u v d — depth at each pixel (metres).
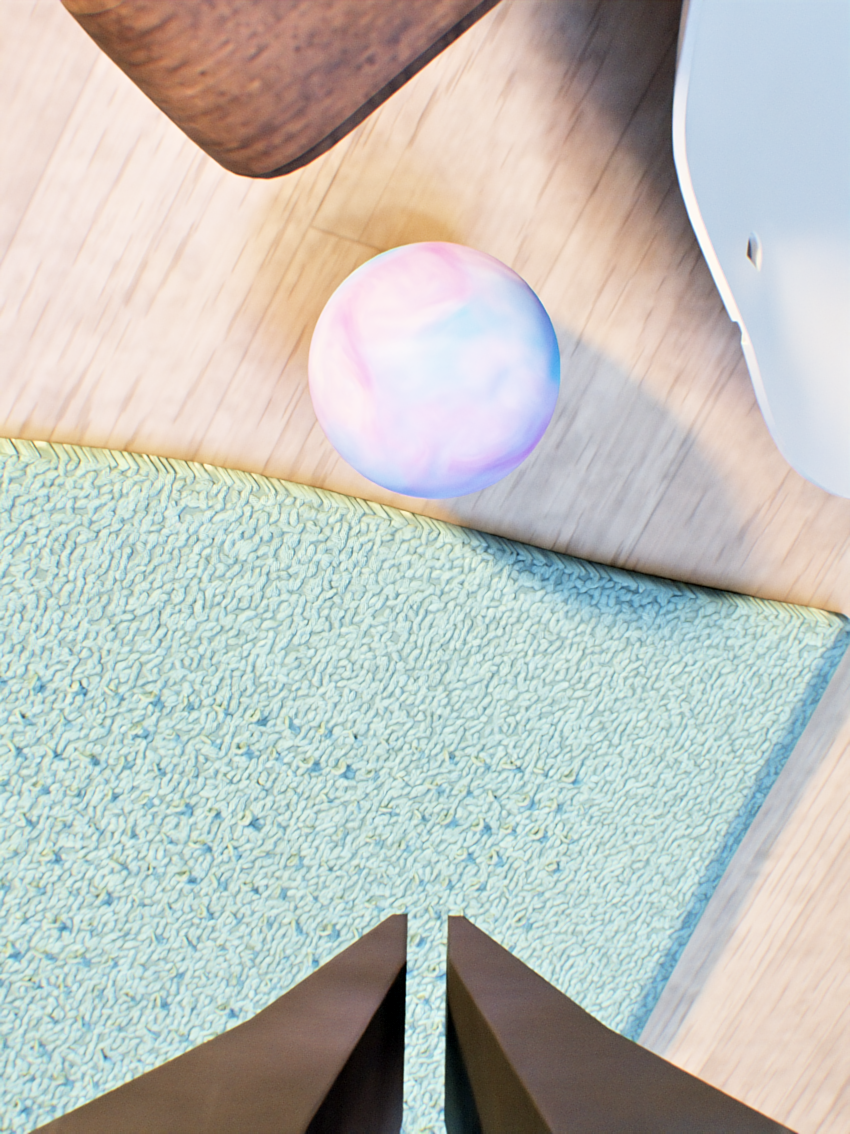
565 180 0.406
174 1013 0.460
